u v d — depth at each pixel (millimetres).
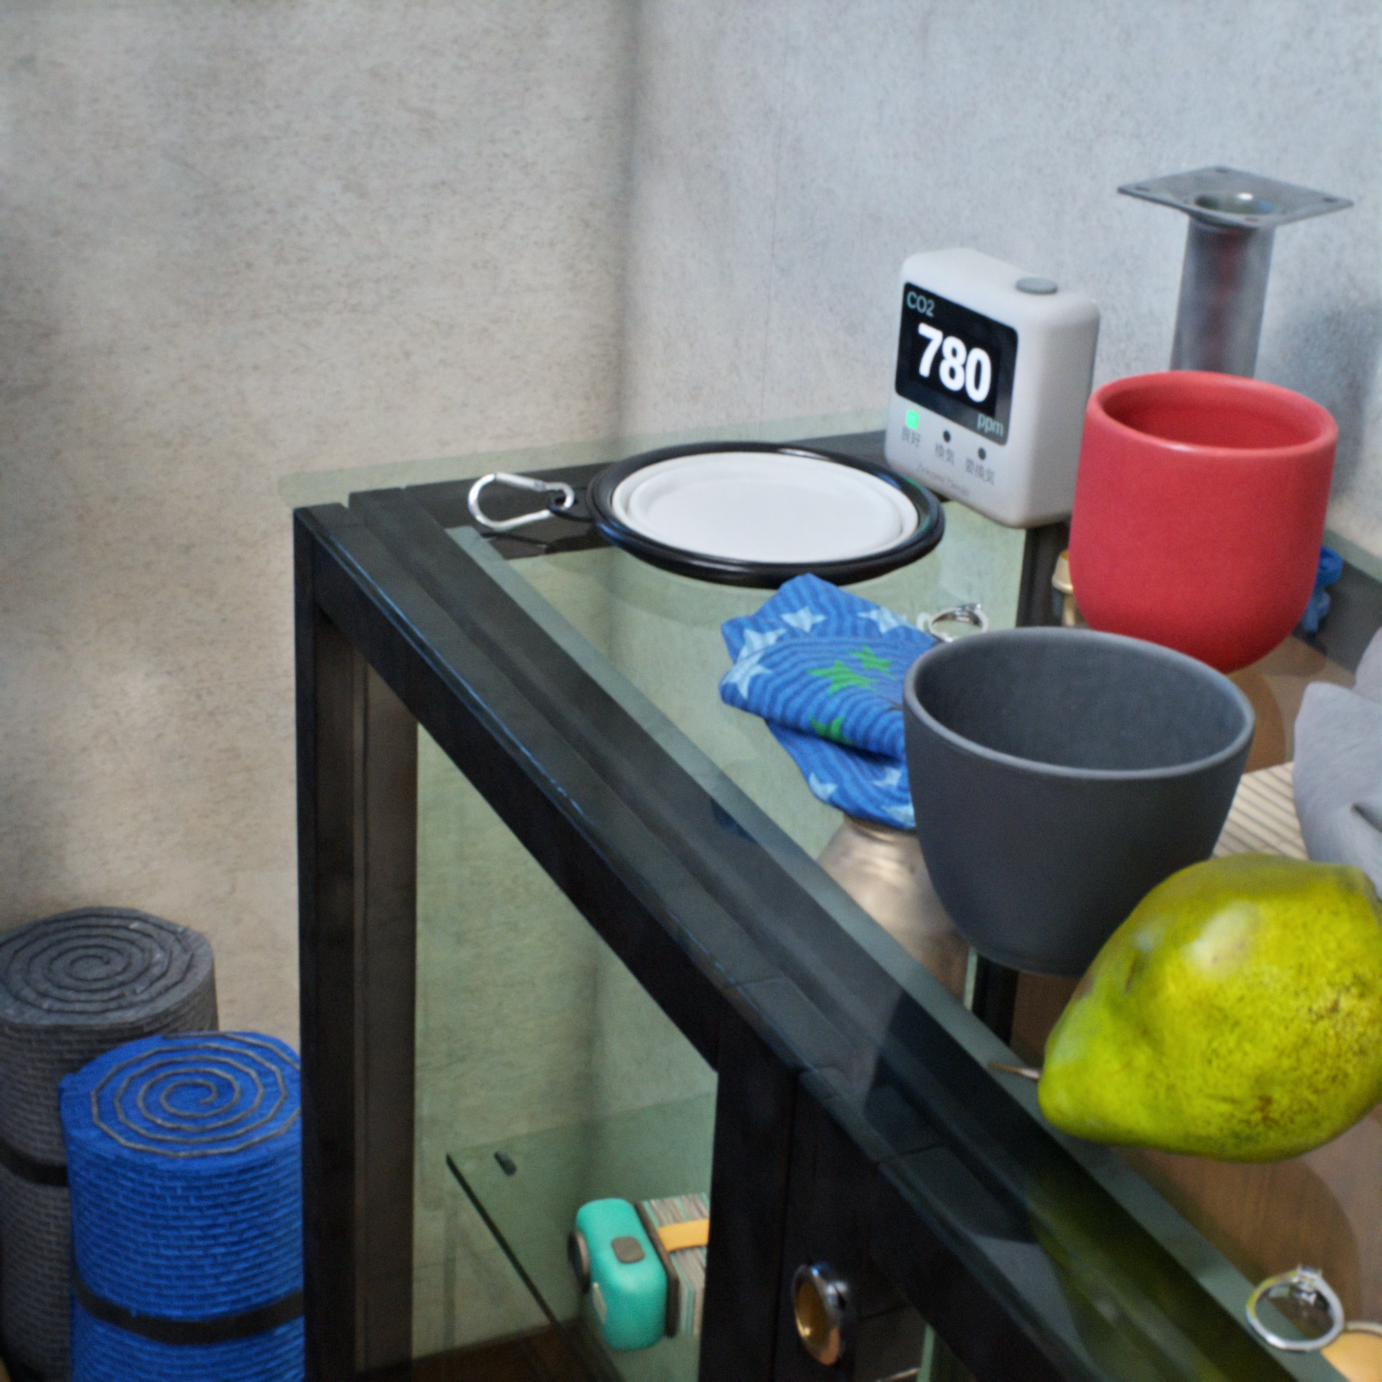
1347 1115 591
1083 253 1134
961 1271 603
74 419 1453
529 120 1497
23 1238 1478
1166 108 1066
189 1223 1310
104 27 1373
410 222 1491
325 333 1496
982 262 985
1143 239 1093
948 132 1218
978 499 980
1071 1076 608
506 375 1557
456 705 857
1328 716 802
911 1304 628
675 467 995
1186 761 711
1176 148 1064
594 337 1572
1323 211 905
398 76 1453
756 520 964
